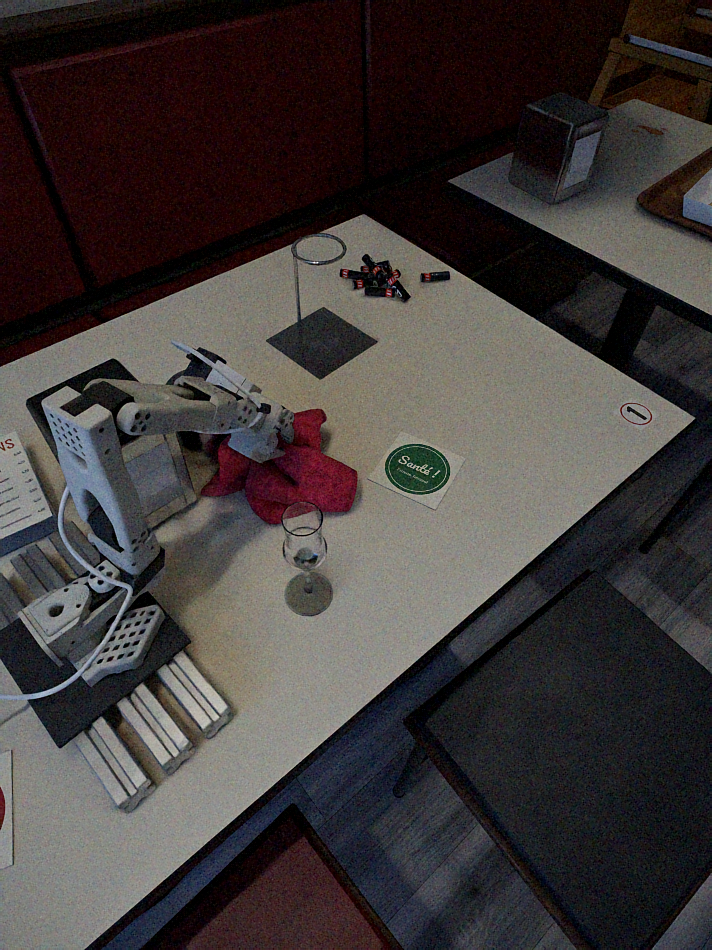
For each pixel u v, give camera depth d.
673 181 1.236
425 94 1.624
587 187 1.239
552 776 0.792
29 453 0.769
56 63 1.068
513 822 0.758
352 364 0.886
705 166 1.297
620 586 1.497
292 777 0.550
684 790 0.784
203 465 0.761
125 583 0.536
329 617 0.635
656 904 0.707
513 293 1.890
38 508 0.671
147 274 1.481
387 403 0.836
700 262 1.071
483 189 1.226
